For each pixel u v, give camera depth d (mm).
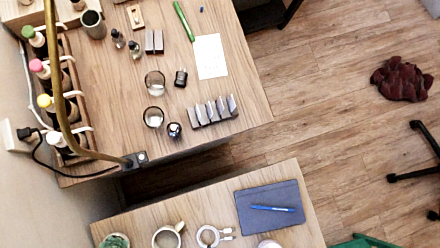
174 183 1760
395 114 1902
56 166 866
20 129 701
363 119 1884
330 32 1959
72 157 873
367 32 1976
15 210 630
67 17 883
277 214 1026
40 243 688
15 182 665
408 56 1969
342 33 1964
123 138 889
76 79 875
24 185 701
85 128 712
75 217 952
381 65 1947
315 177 1812
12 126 688
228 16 965
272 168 1062
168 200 1026
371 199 1812
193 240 1011
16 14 787
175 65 931
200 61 936
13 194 642
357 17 1988
